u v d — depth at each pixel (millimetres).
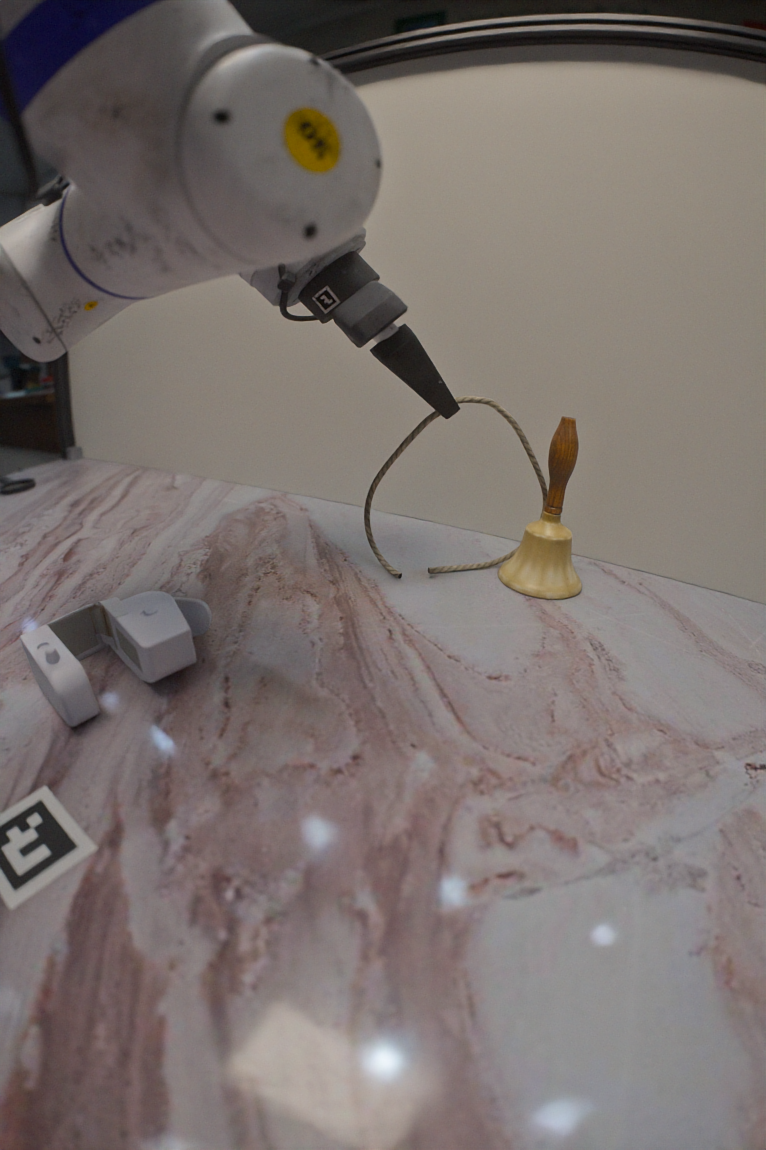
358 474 612
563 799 221
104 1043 94
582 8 1207
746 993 107
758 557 413
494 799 223
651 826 200
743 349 347
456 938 154
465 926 160
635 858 184
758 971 114
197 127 98
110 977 120
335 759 245
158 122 97
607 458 461
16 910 133
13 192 3772
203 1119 77
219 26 80
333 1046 111
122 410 797
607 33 225
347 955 147
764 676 310
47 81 69
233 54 89
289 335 578
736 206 284
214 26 79
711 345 362
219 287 596
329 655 332
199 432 719
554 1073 97
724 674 315
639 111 278
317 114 120
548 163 352
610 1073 92
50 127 87
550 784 231
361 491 620
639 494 458
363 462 602
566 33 243
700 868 172
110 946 133
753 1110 59
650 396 414
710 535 433
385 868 186
